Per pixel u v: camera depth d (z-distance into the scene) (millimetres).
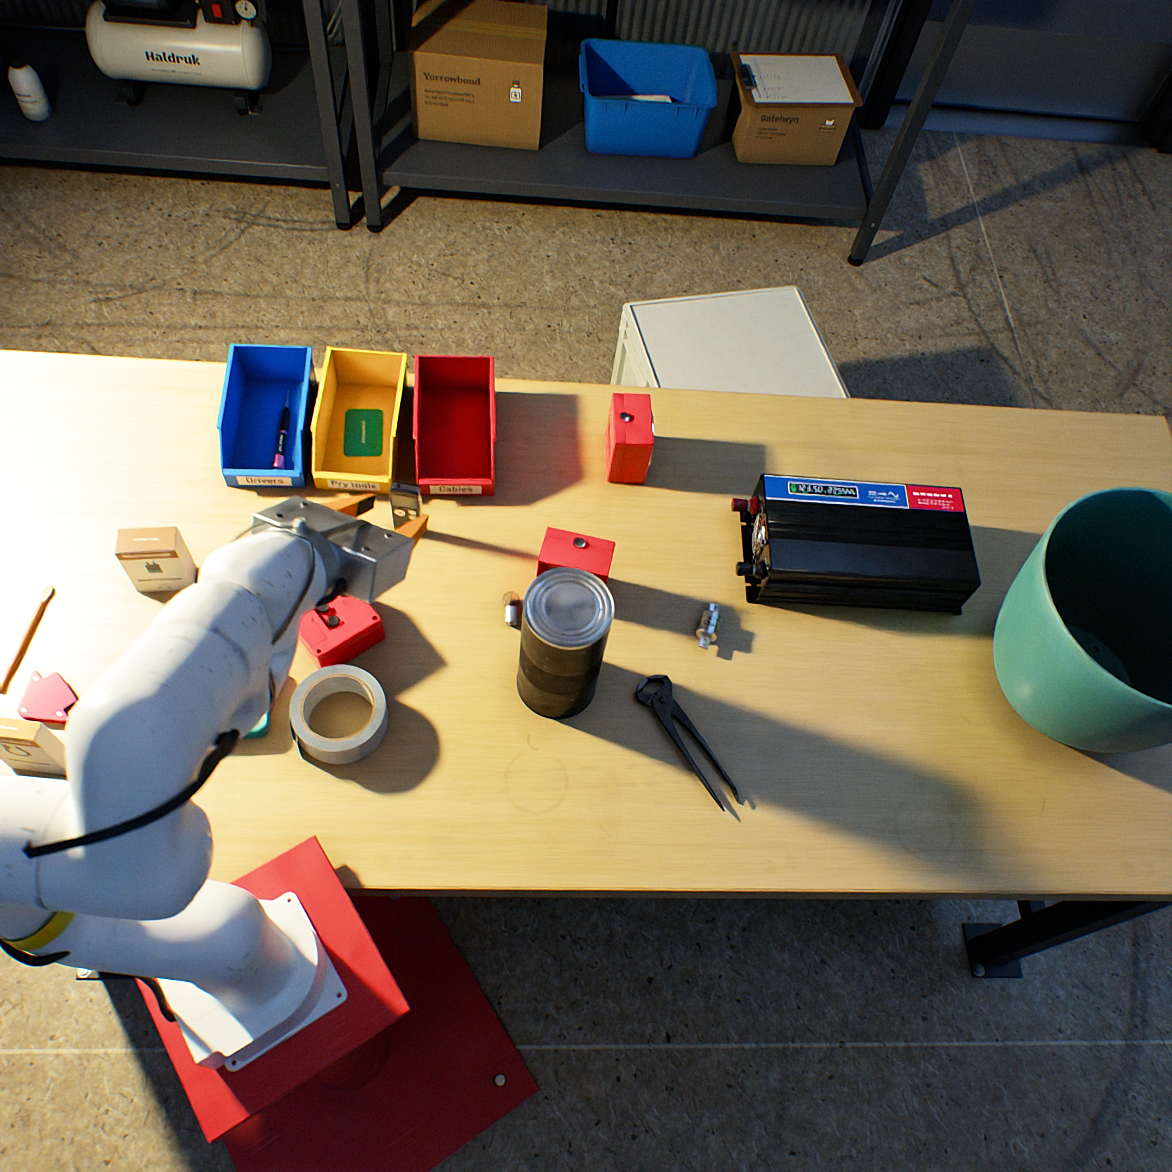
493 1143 1658
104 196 2641
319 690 1184
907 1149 1717
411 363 2467
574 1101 1701
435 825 1144
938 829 1203
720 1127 1704
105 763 564
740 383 1978
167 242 2583
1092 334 2768
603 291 2656
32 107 2474
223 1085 964
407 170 2560
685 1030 1775
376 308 2544
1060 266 2895
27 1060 1648
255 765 1157
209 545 1293
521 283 2640
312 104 2649
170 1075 1659
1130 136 3238
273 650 796
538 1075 1715
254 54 2473
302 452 1321
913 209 2954
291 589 781
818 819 1194
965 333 2718
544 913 1849
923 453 1493
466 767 1181
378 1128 1641
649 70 2707
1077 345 2740
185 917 769
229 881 1091
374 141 2474
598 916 1857
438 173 2566
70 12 2784
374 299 2559
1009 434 1530
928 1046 1803
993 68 3102
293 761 1164
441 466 1387
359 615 1201
